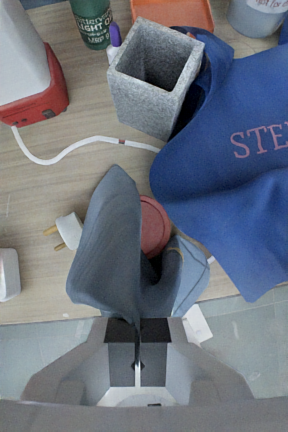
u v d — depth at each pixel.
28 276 0.314
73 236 0.284
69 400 0.051
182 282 0.285
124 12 0.326
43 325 1.154
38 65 0.229
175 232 0.313
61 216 0.296
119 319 0.088
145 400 0.449
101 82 0.322
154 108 0.231
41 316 0.312
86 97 0.322
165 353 0.075
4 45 0.182
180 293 0.285
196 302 0.310
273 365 1.123
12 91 0.245
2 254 0.281
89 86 0.322
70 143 0.320
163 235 0.240
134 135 0.318
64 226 0.283
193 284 0.282
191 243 0.290
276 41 0.320
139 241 0.136
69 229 0.284
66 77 0.324
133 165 0.317
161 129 0.278
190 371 0.066
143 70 0.280
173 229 0.313
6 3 0.167
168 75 0.270
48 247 0.315
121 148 0.318
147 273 0.237
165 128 0.269
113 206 0.173
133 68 0.250
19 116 0.288
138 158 0.317
